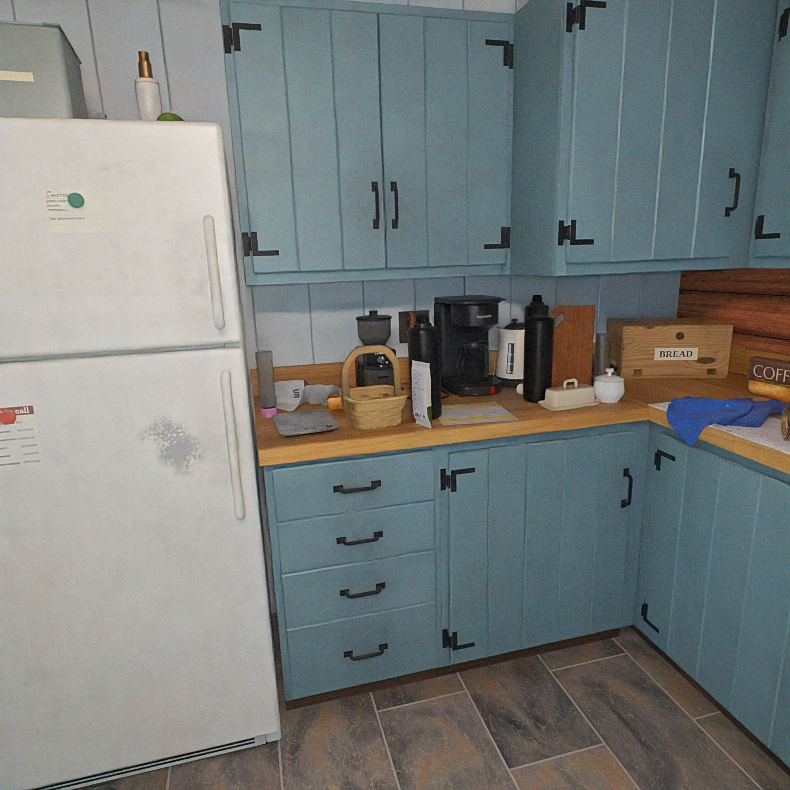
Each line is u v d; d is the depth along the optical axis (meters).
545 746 1.610
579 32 1.432
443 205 1.733
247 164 1.566
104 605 1.340
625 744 1.607
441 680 1.874
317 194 1.631
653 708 1.730
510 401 1.838
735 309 2.146
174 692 1.438
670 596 1.745
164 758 1.536
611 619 1.910
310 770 1.559
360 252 1.700
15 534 1.252
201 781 1.537
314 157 1.606
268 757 1.604
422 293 2.121
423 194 1.709
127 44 1.706
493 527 1.703
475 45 1.650
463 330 1.896
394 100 1.627
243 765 1.582
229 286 1.250
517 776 1.520
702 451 1.567
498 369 2.063
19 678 1.328
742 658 1.496
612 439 1.742
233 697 1.485
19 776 1.382
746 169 1.673
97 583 1.324
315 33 1.535
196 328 1.252
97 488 1.275
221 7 1.483
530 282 2.224
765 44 1.596
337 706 1.780
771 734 1.432
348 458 1.554
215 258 1.182
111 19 1.682
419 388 1.556
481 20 1.642
